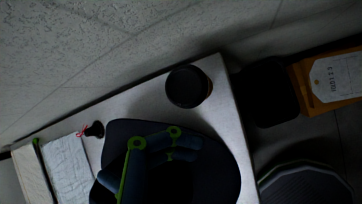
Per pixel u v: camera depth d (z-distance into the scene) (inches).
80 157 19.72
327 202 27.42
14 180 36.97
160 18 6.84
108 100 16.77
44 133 23.96
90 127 16.71
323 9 9.82
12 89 7.88
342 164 33.61
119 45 8.12
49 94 11.30
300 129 37.70
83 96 15.80
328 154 35.02
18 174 32.73
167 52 11.56
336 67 26.43
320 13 10.54
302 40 19.57
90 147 18.79
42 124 23.77
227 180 12.08
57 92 11.59
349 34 24.31
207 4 6.66
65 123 20.72
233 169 12.08
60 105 15.93
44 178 24.85
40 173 26.24
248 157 11.80
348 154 32.93
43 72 7.60
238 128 11.97
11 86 7.49
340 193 26.37
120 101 16.10
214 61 12.26
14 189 36.22
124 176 4.18
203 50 13.53
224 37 11.61
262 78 40.56
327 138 34.99
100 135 17.41
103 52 8.22
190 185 12.12
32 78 7.70
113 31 6.62
